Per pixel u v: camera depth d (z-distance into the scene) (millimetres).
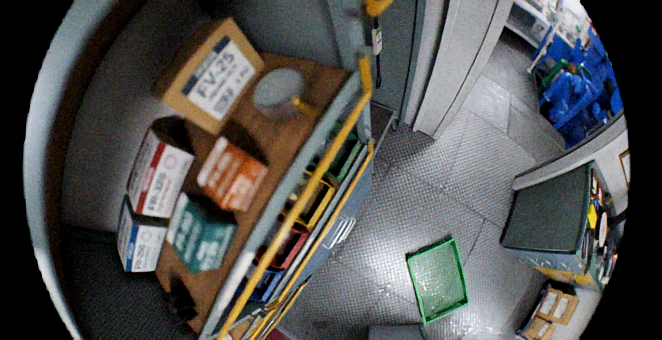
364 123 518
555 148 1015
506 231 1037
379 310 1207
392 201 1420
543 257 547
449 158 1383
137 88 269
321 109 322
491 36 426
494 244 1091
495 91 1387
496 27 372
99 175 233
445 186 1339
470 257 1133
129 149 311
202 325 266
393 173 1472
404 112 1329
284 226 323
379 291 1255
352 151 606
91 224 213
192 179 361
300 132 320
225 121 369
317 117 320
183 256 232
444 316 1044
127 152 307
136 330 141
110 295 147
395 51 859
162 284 319
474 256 1124
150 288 287
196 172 362
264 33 357
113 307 130
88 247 168
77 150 148
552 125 1099
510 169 1192
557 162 576
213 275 291
